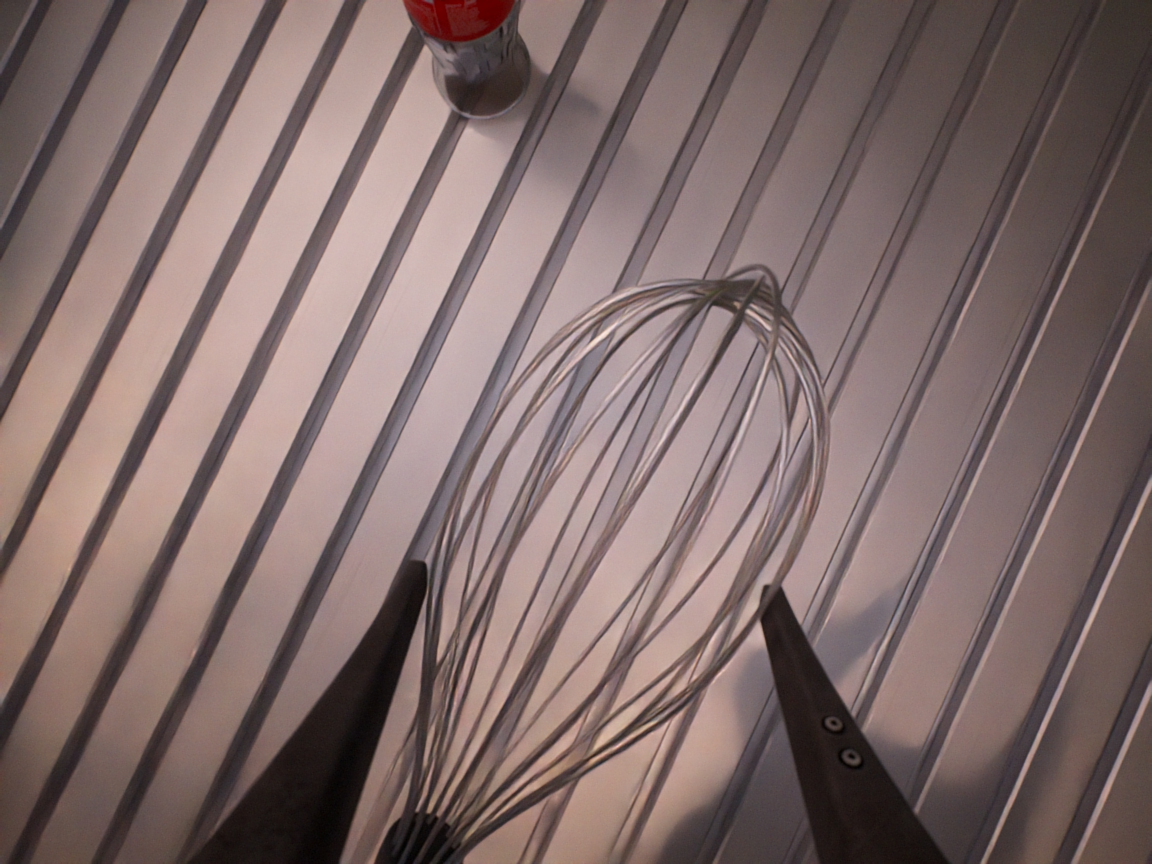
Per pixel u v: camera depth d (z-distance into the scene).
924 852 0.093
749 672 0.384
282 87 0.408
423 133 0.404
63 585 0.400
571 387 0.401
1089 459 0.383
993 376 0.387
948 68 0.396
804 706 0.118
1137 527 0.381
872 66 0.398
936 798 0.378
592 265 0.397
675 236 0.397
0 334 0.407
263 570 0.395
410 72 0.407
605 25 0.404
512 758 0.386
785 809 0.380
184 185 0.413
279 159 0.415
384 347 0.399
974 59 0.408
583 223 0.399
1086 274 0.388
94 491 0.401
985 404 0.387
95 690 0.397
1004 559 0.382
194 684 0.406
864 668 0.382
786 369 0.391
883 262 0.404
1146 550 0.380
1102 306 0.387
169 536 0.399
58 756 0.394
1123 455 0.383
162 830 0.390
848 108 0.397
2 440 0.404
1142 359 0.385
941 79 0.396
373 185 0.404
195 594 0.396
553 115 0.402
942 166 0.395
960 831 0.376
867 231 0.393
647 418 0.404
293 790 0.097
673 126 0.400
